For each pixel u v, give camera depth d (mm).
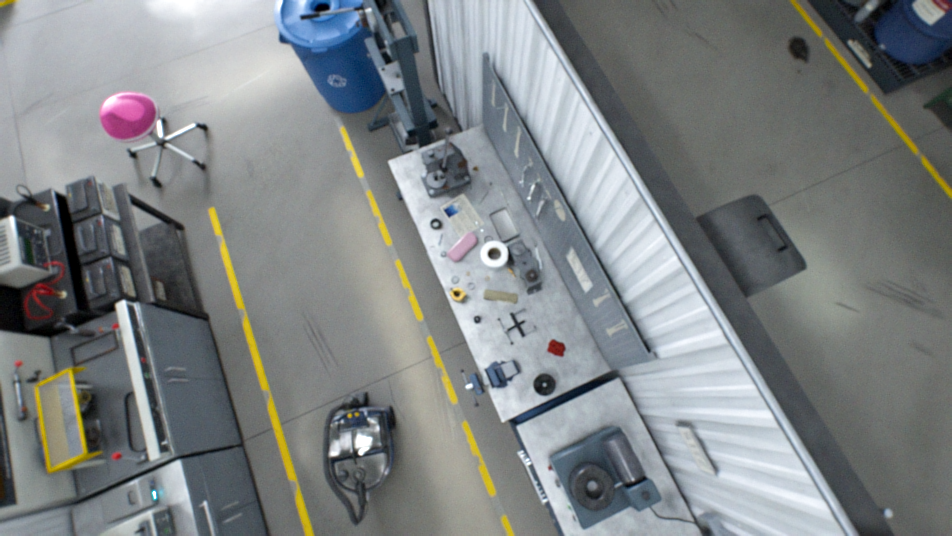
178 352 2885
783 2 4268
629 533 2240
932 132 3860
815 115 3921
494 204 2747
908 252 3564
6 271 2453
